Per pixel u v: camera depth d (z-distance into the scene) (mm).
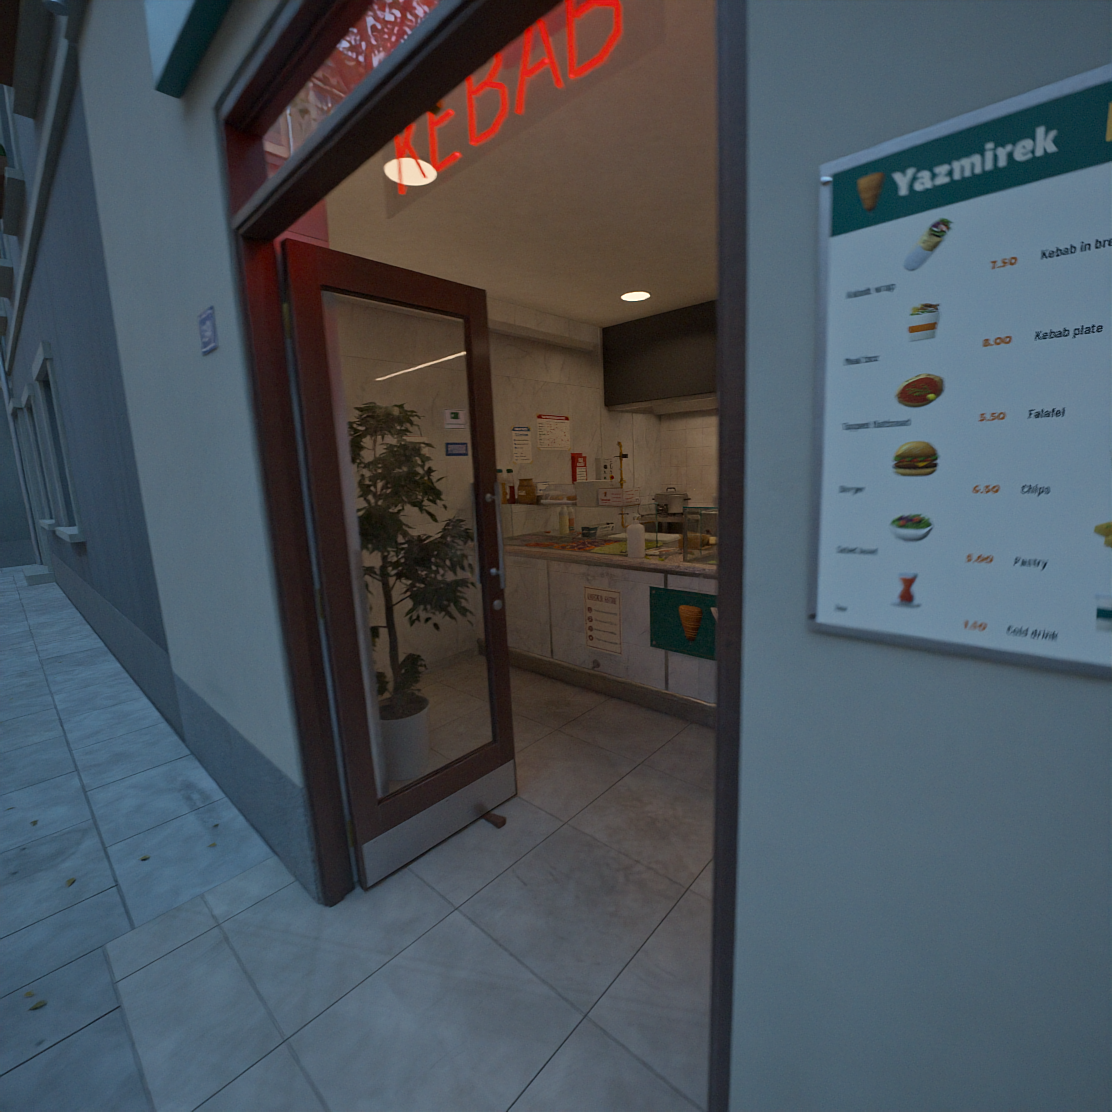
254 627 1752
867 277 460
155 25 1376
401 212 2604
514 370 4235
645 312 4556
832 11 447
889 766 515
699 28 1543
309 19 1063
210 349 1621
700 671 2862
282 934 1661
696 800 2261
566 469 4805
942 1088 523
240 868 1958
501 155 2162
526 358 4322
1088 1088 440
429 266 3319
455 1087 1218
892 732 509
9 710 3434
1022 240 389
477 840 2072
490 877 1877
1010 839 456
